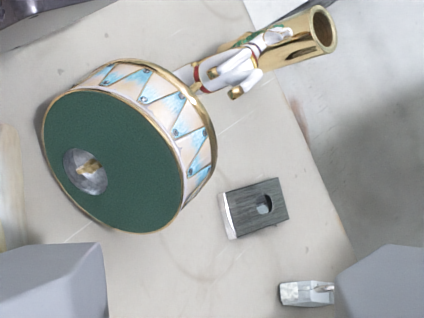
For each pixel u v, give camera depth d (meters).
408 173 1.118
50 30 0.393
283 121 0.572
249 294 0.508
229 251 0.504
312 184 0.581
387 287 0.103
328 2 0.888
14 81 0.415
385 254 0.120
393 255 0.120
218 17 0.545
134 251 0.448
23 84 0.419
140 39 0.487
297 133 0.581
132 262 0.446
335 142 1.095
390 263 0.115
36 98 0.423
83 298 0.122
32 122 0.418
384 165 1.126
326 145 1.078
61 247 0.133
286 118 0.576
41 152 0.418
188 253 0.478
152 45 0.493
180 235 0.476
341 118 1.110
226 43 0.534
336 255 0.584
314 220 0.574
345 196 1.085
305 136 1.046
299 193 0.568
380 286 0.103
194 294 0.474
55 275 0.113
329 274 0.573
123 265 0.441
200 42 0.526
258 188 0.527
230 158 0.523
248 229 0.511
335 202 1.065
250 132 0.543
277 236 0.540
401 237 1.054
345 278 0.106
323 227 0.580
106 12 0.472
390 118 1.102
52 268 0.118
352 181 1.104
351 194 1.096
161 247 0.463
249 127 0.544
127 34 0.480
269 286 0.524
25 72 0.421
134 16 0.488
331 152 1.083
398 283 0.105
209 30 0.535
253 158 0.540
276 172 0.554
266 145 0.553
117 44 0.473
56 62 0.437
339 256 0.586
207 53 0.529
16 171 0.395
